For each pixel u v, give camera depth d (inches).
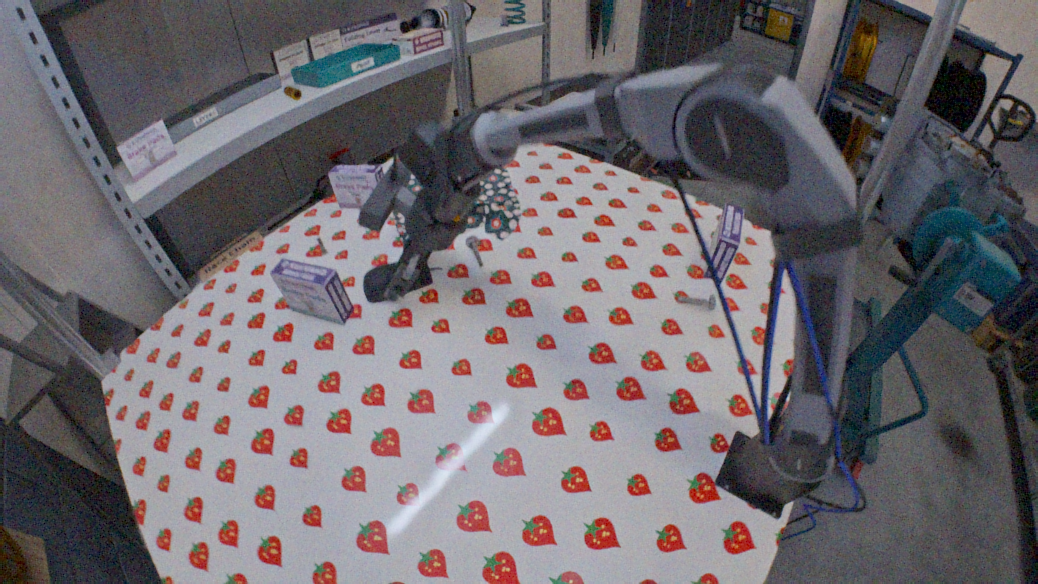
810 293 8.00
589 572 12.57
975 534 25.89
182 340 20.72
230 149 24.03
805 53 74.95
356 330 21.13
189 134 26.53
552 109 10.86
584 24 82.72
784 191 6.78
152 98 26.82
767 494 13.21
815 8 65.32
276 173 44.03
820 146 6.37
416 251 19.49
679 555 12.63
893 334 26.97
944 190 21.19
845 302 7.41
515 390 18.38
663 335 20.18
